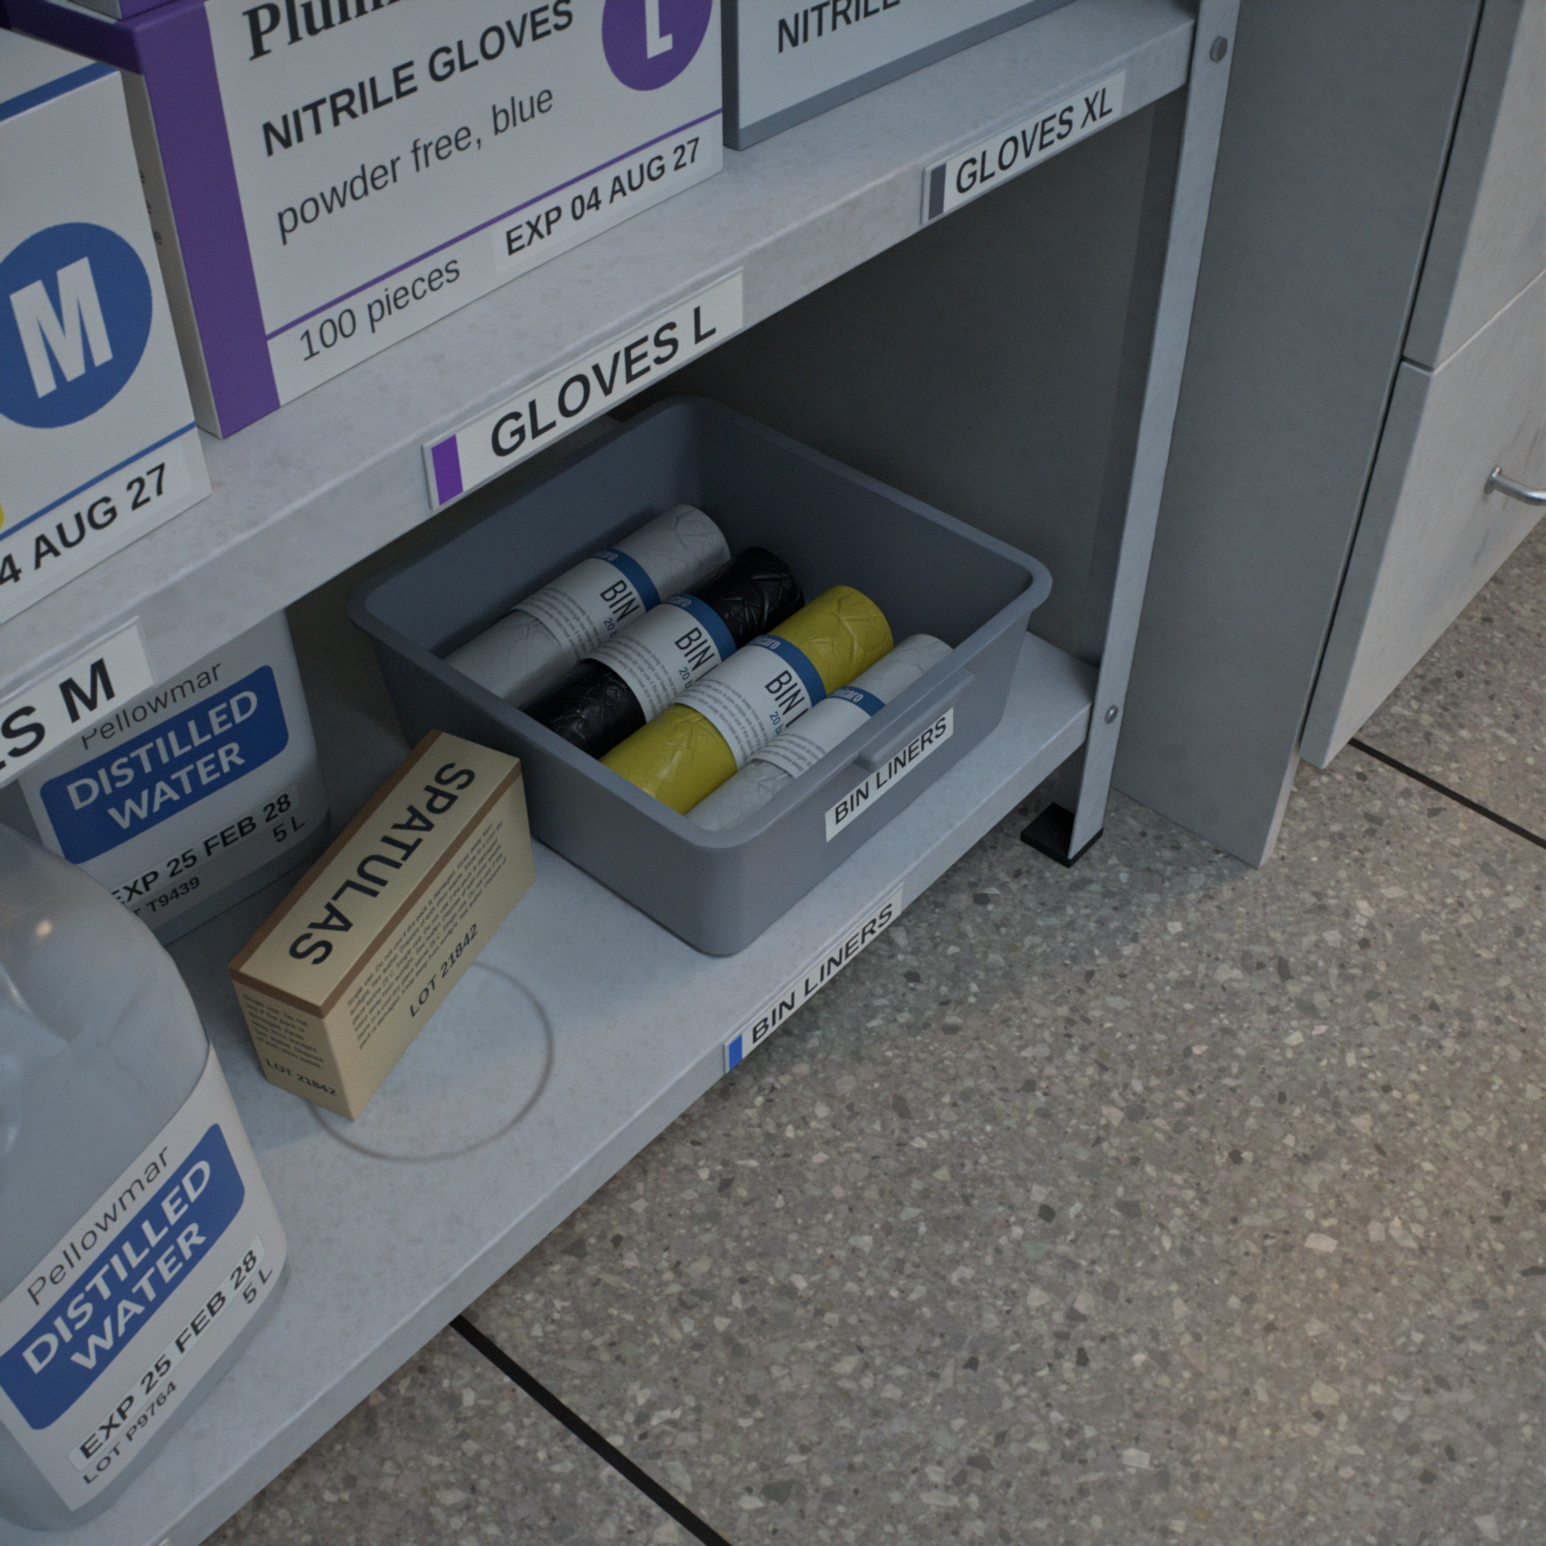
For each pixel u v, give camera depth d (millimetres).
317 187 472
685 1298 876
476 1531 788
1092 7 721
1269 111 792
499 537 957
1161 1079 969
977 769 953
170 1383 658
